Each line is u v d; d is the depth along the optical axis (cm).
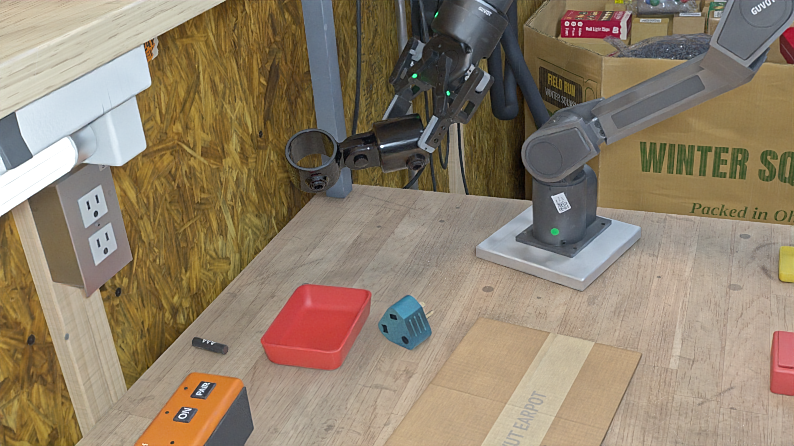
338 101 122.0
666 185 212.5
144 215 98.7
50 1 46.9
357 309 100.9
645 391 85.6
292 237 118.5
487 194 238.4
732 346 90.6
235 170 115.9
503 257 107.1
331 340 96.6
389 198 126.4
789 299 97.0
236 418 80.1
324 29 115.9
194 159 106.8
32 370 84.7
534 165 102.2
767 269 102.5
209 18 106.7
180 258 106.1
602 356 90.2
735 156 203.4
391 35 162.2
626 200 218.0
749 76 87.5
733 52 84.9
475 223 117.9
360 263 111.1
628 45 255.7
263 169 122.8
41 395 86.2
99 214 81.4
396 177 172.1
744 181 205.4
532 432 81.2
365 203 125.6
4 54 38.5
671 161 209.3
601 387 85.9
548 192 104.0
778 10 81.1
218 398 79.2
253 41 116.8
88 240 80.5
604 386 86.0
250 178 119.7
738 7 82.8
